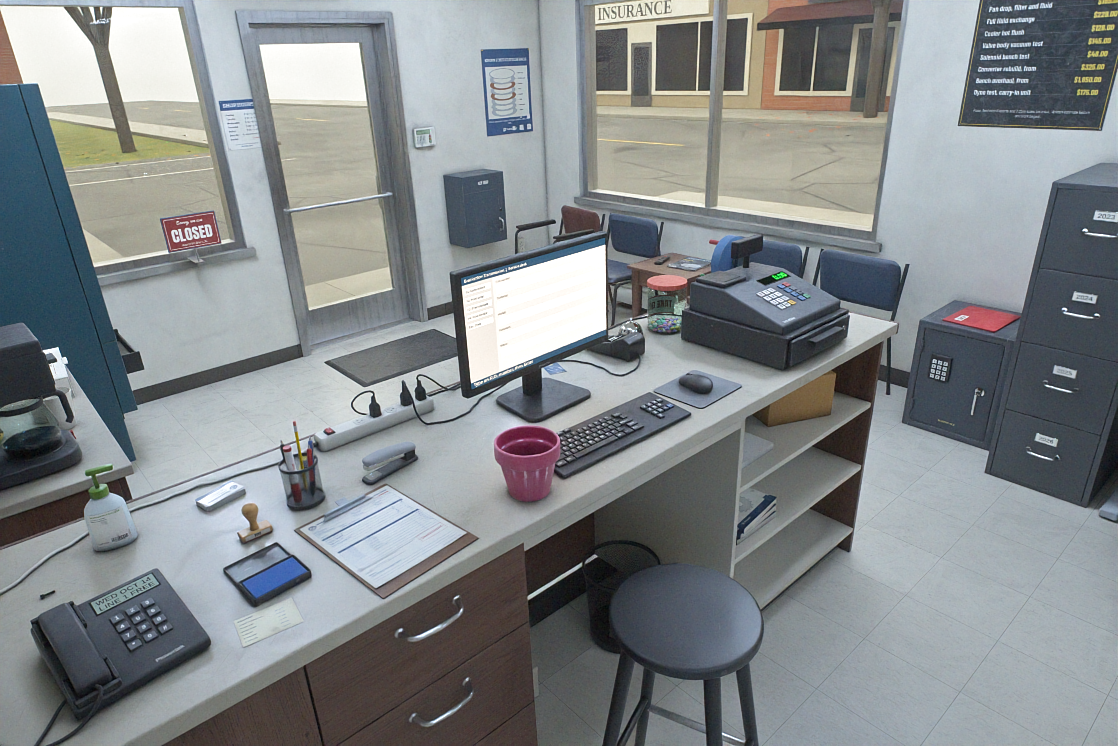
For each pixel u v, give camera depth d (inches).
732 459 80.33
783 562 102.22
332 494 62.66
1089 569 105.09
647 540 96.18
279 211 180.49
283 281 186.64
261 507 61.23
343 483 64.25
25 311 122.96
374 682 51.72
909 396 145.13
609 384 81.46
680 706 85.87
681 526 90.16
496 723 62.60
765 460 87.39
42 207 120.51
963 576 104.79
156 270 165.14
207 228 166.26
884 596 101.64
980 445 137.29
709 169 188.70
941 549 110.59
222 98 165.19
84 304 128.48
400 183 203.20
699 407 74.90
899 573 105.95
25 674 44.99
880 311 162.50
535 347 74.48
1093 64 121.32
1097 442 114.66
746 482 83.09
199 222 164.76
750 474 84.63
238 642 46.79
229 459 145.43
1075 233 108.68
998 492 123.94
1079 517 116.57
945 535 113.69
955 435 140.37
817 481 101.08
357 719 51.63
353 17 179.30
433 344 199.44
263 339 187.39
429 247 213.12
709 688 56.02
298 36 178.18
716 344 88.95
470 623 56.78
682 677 54.43
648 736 82.26
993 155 136.51
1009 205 136.95
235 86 166.30
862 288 155.89
